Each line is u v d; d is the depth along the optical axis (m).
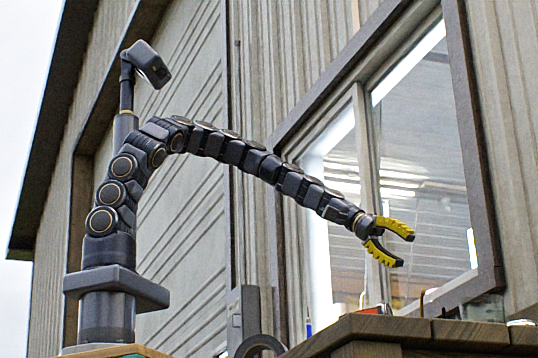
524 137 2.120
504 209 2.160
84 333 1.564
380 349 1.451
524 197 2.092
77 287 1.592
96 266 1.605
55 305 8.572
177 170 5.743
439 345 1.511
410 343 1.491
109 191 1.668
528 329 1.555
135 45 1.902
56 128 9.374
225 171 4.122
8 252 10.579
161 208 6.035
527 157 2.100
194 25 5.766
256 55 3.977
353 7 3.064
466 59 2.353
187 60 5.856
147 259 6.230
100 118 7.984
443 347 1.525
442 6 2.489
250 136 3.919
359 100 3.032
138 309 1.697
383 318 1.456
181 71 5.968
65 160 9.108
